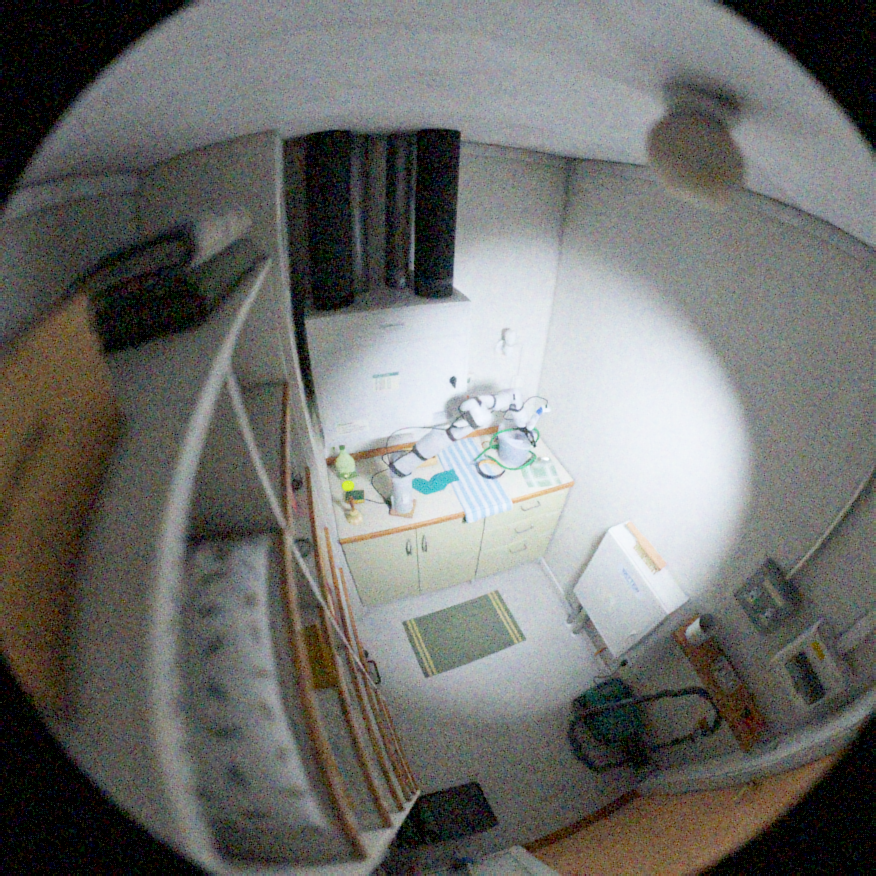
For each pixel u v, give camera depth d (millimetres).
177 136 393
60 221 267
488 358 1967
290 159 1039
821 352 612
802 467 730
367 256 1310
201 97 255
